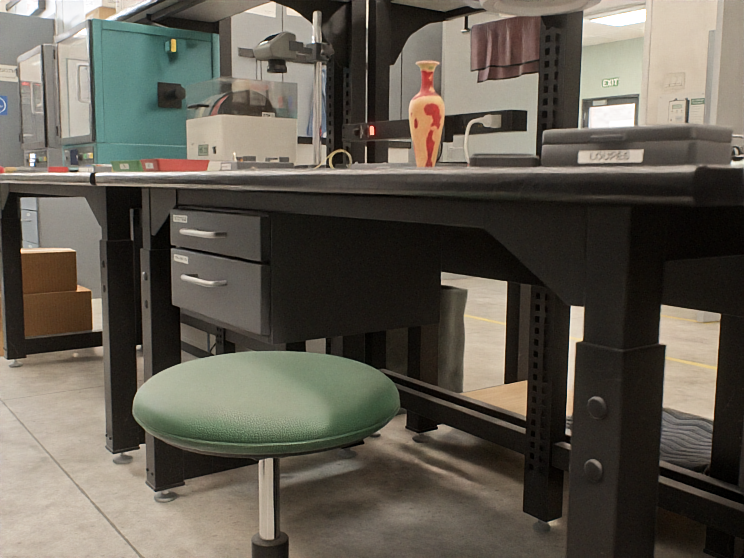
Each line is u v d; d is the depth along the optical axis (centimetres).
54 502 185.8
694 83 530.2
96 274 499.3
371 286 144.6
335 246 139.0
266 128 220.2
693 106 530.4
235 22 529.4
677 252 80.1
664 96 547.7
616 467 76.5
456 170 83.1
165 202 168.9
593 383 78.1
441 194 85.2
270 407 88.6
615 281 75.7
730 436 150.2
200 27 281.9
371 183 95.1
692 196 61.0
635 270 75.4
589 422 78.8
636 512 79.1
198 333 333.4
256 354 110.9
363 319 144.4
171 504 185.3
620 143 76.4
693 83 530.8
